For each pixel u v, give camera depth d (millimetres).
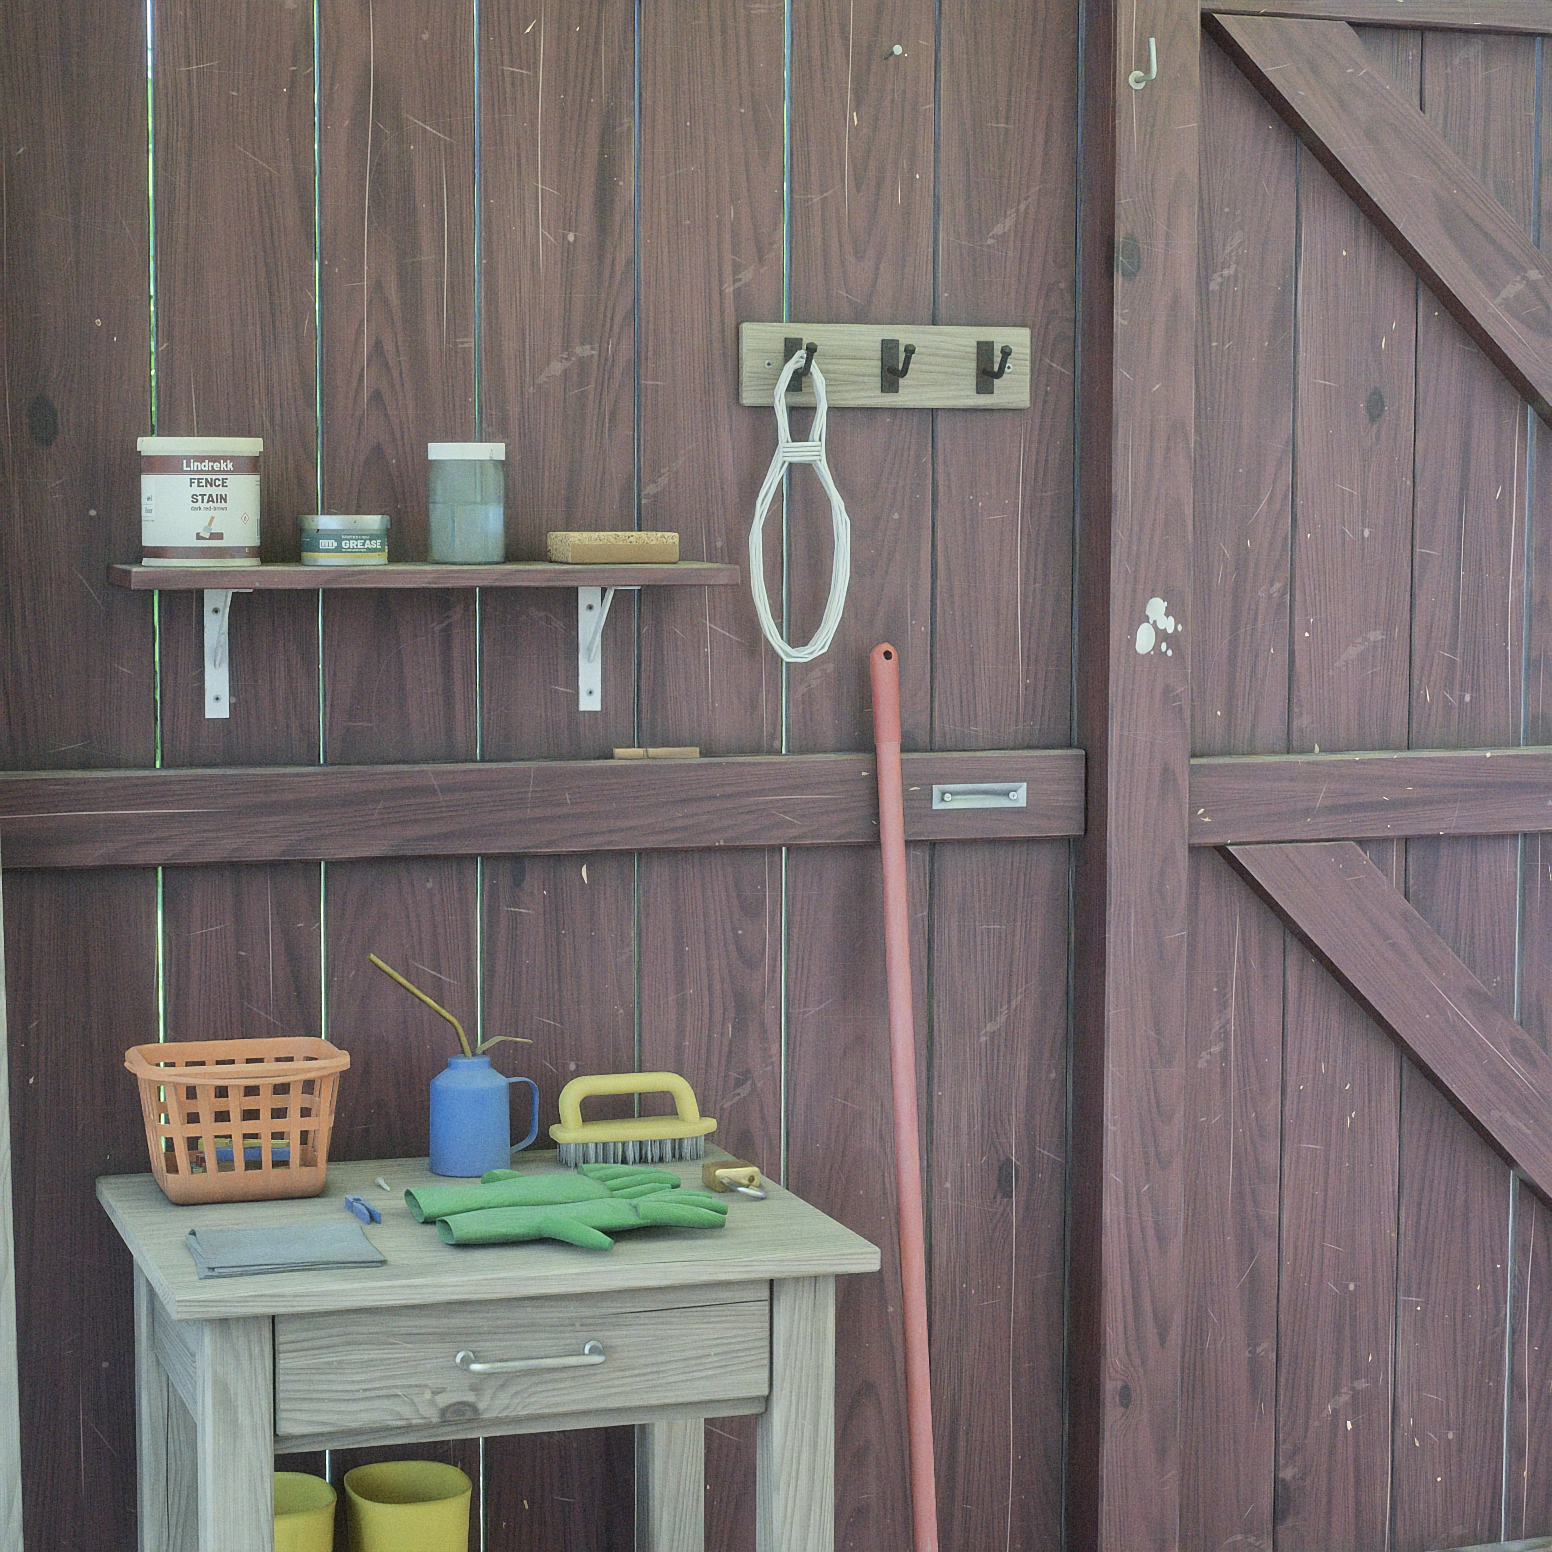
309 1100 3207
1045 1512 3566
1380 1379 3693
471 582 3116
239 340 3201
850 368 3370
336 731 3262
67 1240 3225
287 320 3213
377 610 3264
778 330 3343
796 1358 2949
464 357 3269
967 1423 3530
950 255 3412
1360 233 3563
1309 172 3536
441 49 3236
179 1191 3073
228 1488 2804
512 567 3128
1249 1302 3626
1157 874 3443
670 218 3319
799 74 3347
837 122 3363
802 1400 2955
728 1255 2900
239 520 3089
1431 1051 3637
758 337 3338
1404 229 3539
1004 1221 3522
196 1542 3193
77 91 3135
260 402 3212
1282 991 3610
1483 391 3633
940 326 3398
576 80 3279
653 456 3335
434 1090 3223
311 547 3132
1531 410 3663
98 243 3153
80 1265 3231
